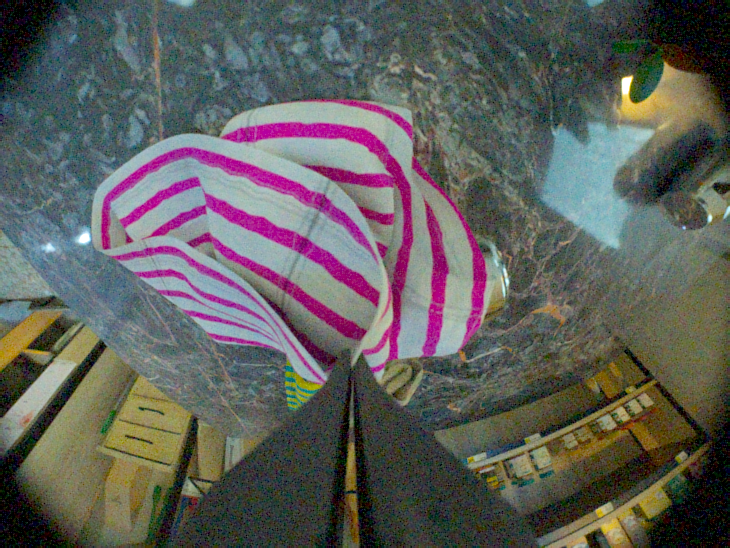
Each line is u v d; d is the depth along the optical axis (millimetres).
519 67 91
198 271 130
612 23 65
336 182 111
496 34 81
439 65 95
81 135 87
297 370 103
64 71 63
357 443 54
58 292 167
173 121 99
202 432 641
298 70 94
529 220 158
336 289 110
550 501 552
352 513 609
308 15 76
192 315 177
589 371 505
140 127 96
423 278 113
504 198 146
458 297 109
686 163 116
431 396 353
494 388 383
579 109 102
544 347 306
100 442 616
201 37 74
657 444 566
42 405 452
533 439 576
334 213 103
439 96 106
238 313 141
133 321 202
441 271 116
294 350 98
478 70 95
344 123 92
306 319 115
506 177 137
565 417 827
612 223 163
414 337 120
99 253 144
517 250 176
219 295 133
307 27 80
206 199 106
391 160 119
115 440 520
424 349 126
